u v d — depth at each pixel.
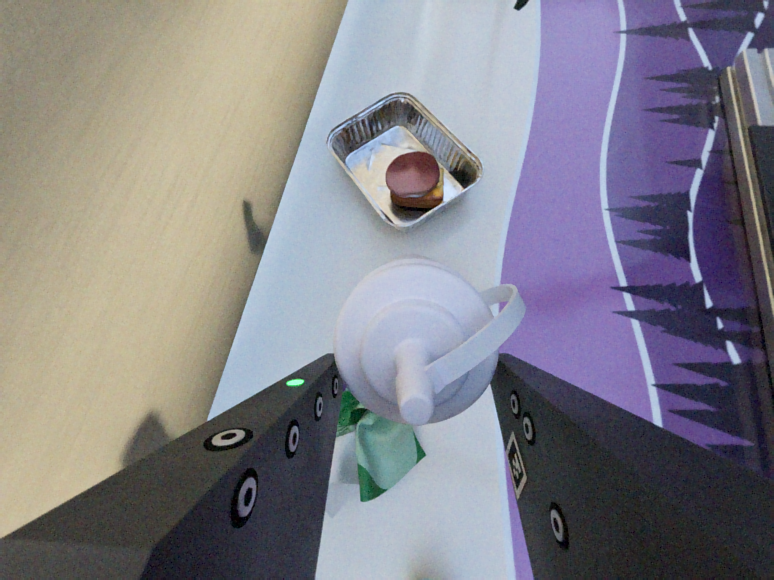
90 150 0.328
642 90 0.476
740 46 0.475
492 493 0.339
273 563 0.061
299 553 0.074
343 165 0.464
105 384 0.380
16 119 0.270
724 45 0.480
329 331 0.429
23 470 0.313
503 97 0.514
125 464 0.423
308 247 0.479
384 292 0.101
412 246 0.451
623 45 0.510
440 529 0.336
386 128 0.525
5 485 0.301
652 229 0.405
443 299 0.099
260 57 0.563
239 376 0.428
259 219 0.634
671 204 0.412
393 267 0.103
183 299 0.477
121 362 0.396
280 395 0.079
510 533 0.326
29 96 0.276
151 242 0.411
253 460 0.054
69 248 0.323
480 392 0.102
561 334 0.381
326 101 0.575
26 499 0.319
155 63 0.380
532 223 0.434
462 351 0.076
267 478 0.059
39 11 0.274
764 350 0.343
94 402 0.371
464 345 0.076
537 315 0.393
